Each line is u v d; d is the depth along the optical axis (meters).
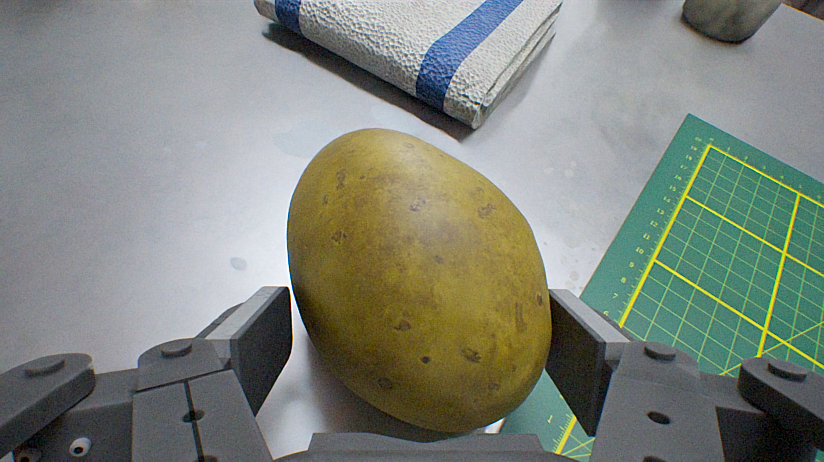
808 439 0.059
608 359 0.083
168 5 0.239
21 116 0.181
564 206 0.194
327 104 0.211
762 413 0.066
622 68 0.266
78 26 0.219
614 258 0.177
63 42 0.210
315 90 0.216
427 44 0.202
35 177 0.165
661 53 0.283
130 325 0.139
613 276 0.172
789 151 0.241
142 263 0.151
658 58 0.279
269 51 0.228
